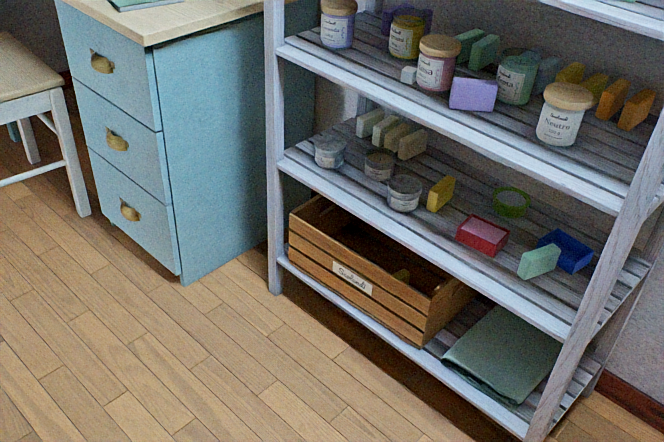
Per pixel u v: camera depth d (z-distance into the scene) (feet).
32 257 5.976
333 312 5.627
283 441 4.609
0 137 7.555
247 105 5.270
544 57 4.219
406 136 4.913
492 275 3.981
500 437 4.728
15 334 5.248
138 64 4.443
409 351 4.734
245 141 5.456
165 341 5.273
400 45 4.156
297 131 5.912
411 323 4.901
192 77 4.710
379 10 4.902
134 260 6.016
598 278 3.249
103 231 6.320
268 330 5.425
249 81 5.158
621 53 3.860
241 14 4.687
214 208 5.565
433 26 4.729
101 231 6.318
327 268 5.056
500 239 4.121
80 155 7.347
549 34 4.127
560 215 4.510
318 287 5.211
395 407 4.886
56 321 5.380
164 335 5.322
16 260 5.932
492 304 5.163
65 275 5.812
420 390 5.022
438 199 4.382
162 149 4.829
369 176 4.721
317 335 5.410
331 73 4.021
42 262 5.931
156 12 4.488
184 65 4.605
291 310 5.620
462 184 4.764
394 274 5.068
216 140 5.196
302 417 4.774
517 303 3.800
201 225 5.544
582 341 3.498
